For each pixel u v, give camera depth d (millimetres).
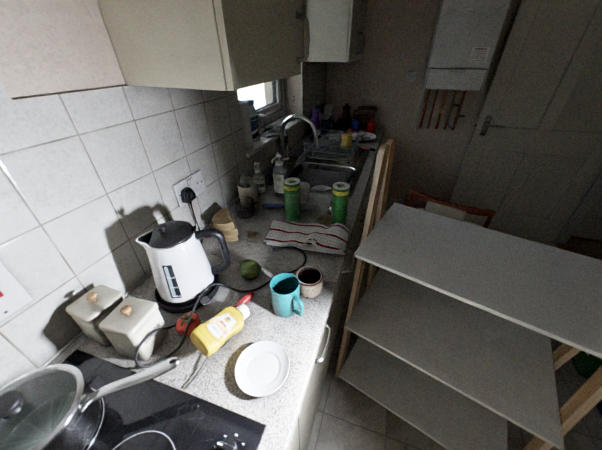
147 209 813
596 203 2346
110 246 721
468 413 1237
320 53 1801
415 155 2573
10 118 495
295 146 1966
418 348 1060
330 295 792
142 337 600
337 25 1690
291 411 541
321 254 948
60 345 645
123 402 550
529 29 1780
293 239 985
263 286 821
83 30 587
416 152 2556
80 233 643
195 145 964
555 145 2055
